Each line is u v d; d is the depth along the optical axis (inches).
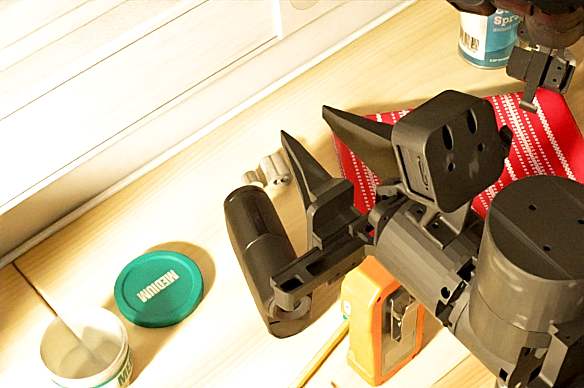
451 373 29.68
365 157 23.74
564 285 16.78
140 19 31.56
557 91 35.49
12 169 30.75
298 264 21.01
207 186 36.73
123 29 31.27
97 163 35.70
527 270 16.89
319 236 21.05
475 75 40.03
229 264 34.21
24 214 34.50
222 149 37.98
